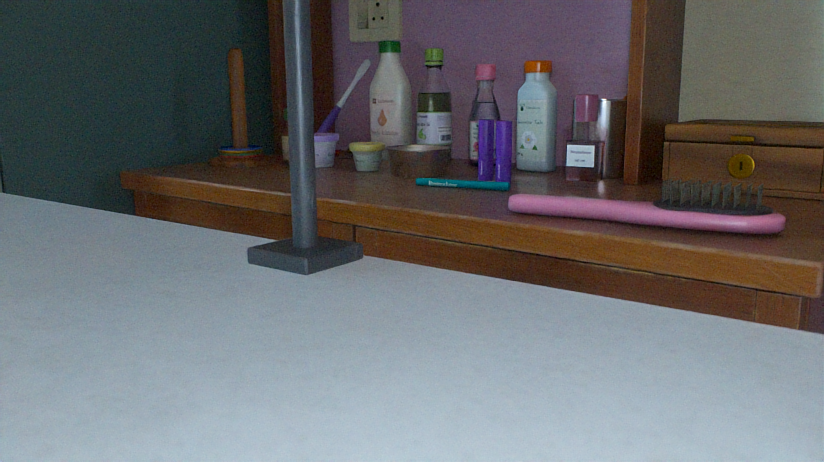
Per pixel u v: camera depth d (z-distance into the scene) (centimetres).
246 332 39.3
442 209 72.8
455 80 118.2
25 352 36.7
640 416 29.1
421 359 35.3
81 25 108.5
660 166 91.8
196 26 123.0
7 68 101.5
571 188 85.5
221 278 50.1
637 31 84.2
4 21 100.5
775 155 77.3
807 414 29.2
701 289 57.4
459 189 85.7
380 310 42.8
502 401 30.6
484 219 68.0
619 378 32.8
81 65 109.2
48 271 52.4
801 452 26.2
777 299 54.0
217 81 127.4
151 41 117.2
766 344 36.8
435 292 46.3
